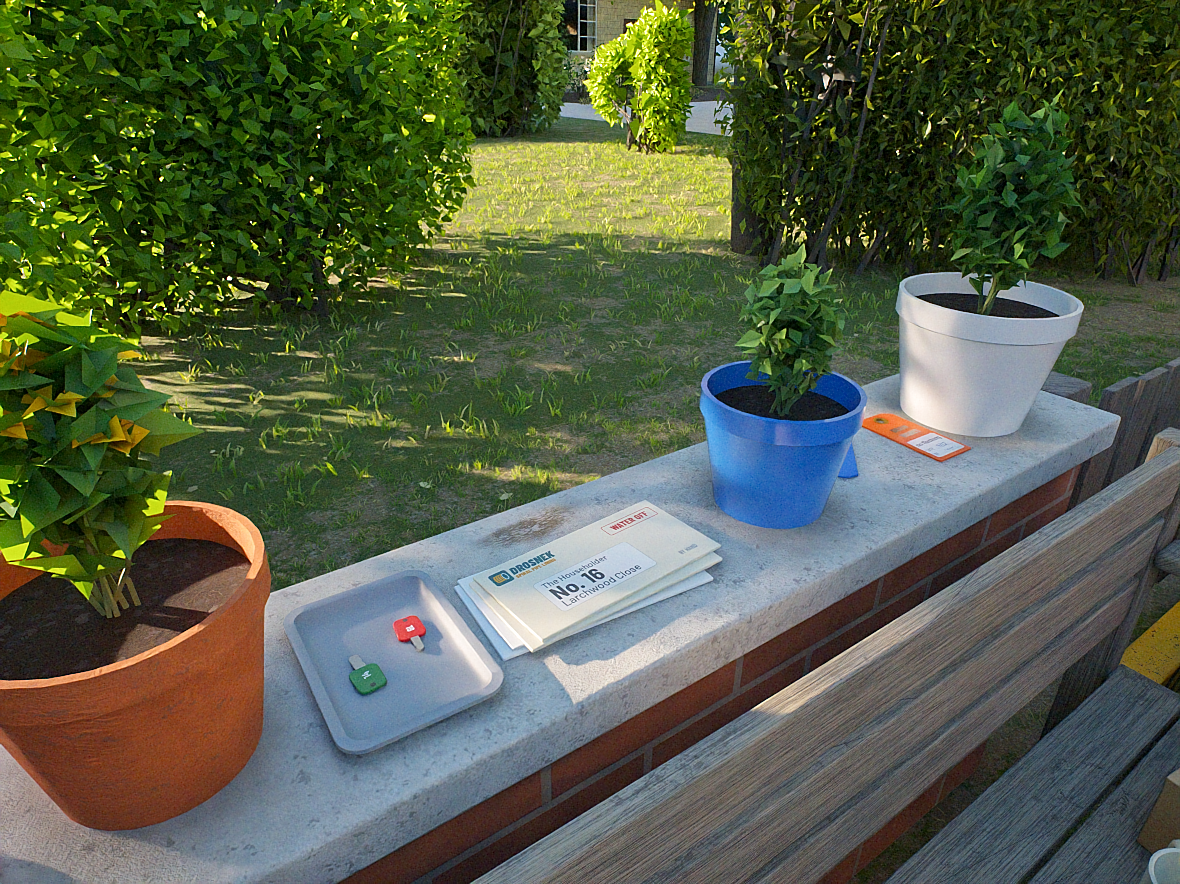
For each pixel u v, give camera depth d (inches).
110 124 112.32
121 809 18.83
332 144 142.53
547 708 23.15
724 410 30.00
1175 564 37.87
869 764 26.68
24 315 16.07
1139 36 150.86
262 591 19.72
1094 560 34.70
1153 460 35.41
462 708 22.52
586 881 18.54
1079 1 171.03
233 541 22.08
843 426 29.31
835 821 27.04
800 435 28.95
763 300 29.34
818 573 29.23
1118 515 32.95
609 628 26.38
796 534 31.58
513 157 376.41
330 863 19.65
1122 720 38.36
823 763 24.71
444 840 23.79
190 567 21.39
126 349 17.36
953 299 42.41
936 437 39.35
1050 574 30.50
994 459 37.50
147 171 123.03
